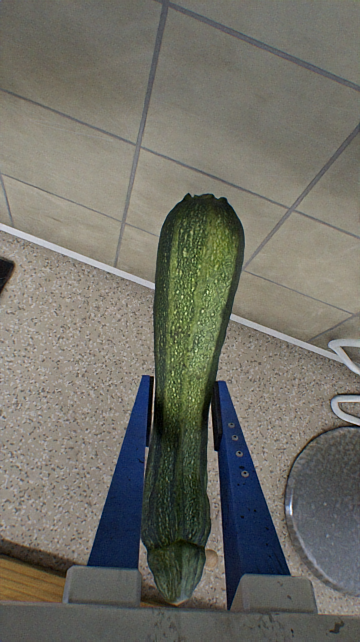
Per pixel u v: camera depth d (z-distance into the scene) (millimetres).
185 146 295
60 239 471
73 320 475
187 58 237
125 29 233
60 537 423
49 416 447
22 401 446
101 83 270
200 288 216
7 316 464
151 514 220
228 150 286
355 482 471
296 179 290
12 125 330
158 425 230
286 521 459
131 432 207
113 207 386
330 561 448
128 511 175
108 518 172
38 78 282
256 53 223
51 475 435
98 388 462
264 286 426
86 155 335
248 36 216
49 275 482
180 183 330
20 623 127
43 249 488
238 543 170
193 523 219
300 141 262
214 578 438
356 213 300
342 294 395
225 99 252
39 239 485
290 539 459
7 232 486
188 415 226
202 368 224
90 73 266
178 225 218
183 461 225
